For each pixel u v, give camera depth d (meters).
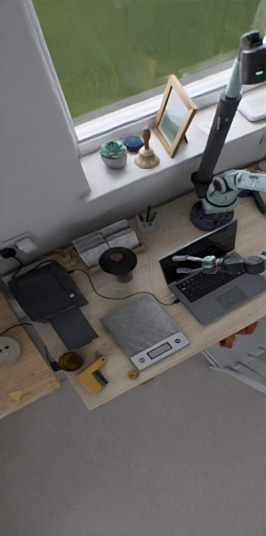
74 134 0.874
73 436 1.599
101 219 1.136
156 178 1.043
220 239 1.029
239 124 1.006
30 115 0.567
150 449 1.573
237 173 0.860
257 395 1.658
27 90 0.517
